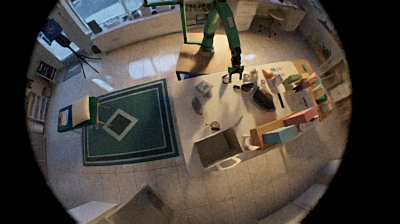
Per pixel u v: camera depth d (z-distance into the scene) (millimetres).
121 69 1918
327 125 1302
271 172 1201
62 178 1205
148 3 703
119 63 1977
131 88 1751
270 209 1002
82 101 1132
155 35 2116
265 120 741
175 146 1411
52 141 1465
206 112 789
